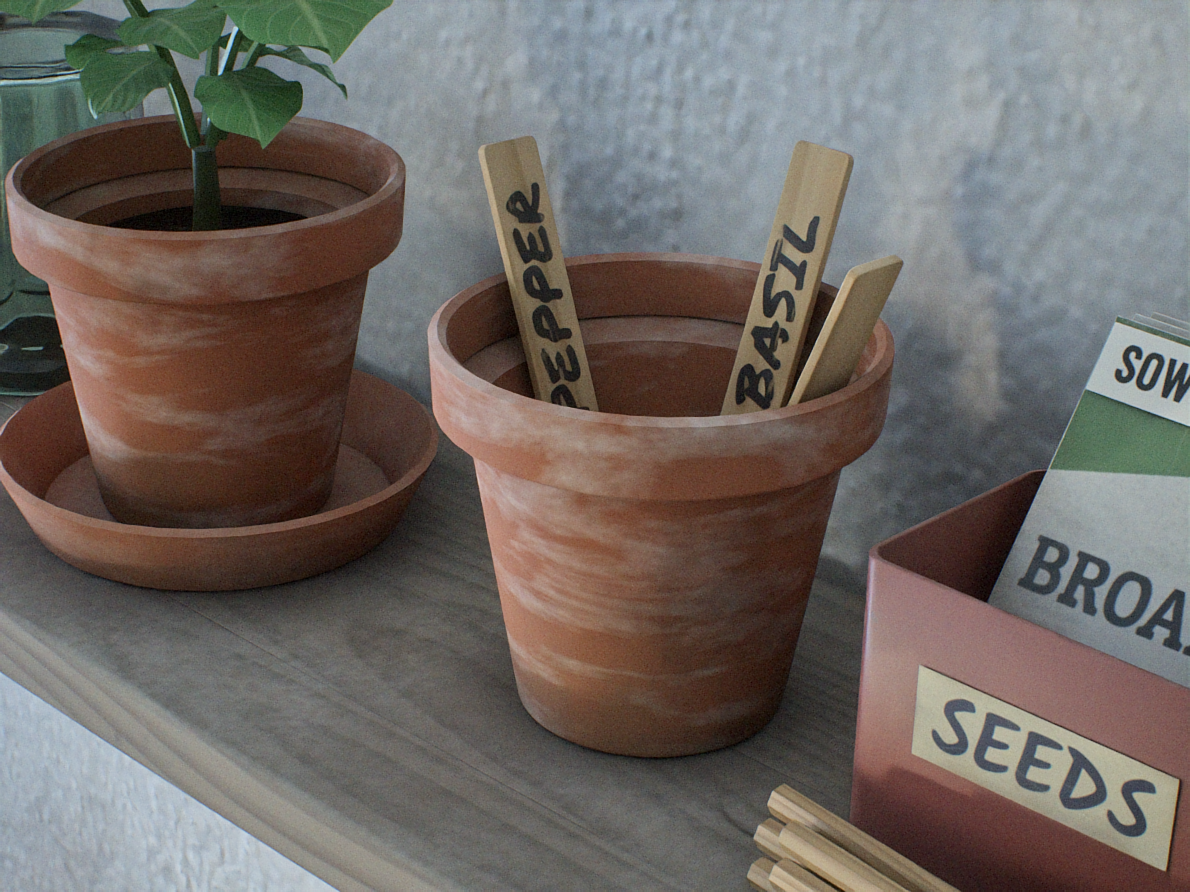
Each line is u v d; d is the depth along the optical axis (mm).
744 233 669
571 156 706
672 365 615
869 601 525
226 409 643
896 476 654
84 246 617
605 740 580
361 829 554
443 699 604
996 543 557
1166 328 546
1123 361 544
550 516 553
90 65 626
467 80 728
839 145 638
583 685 574
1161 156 572
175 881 966
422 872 540
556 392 601
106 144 688
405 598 650
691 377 615
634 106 684
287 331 639
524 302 597
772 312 599
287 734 588
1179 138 568
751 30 648
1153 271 582
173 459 651
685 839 552
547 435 534
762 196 661
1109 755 489
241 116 622
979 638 506
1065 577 538
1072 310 601
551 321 602
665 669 567
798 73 641
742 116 658
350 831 555
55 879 1039
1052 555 542
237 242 613
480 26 718
